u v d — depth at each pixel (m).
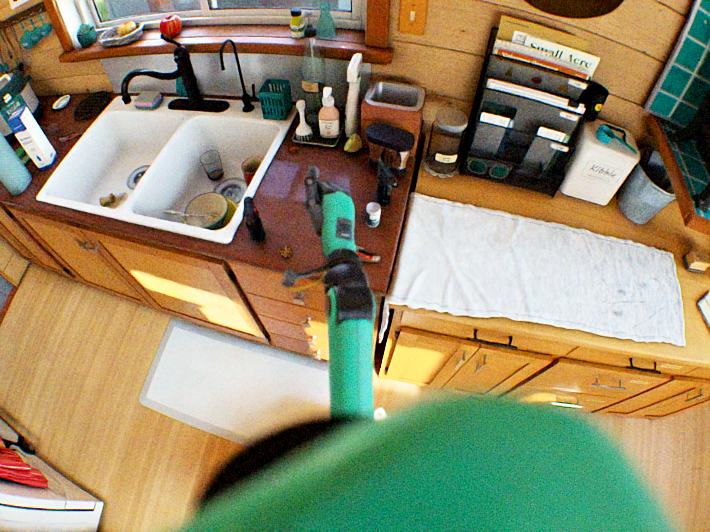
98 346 1.693
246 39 1.022
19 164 1.000
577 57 0.780
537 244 0.977
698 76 0.680
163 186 1.121
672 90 0.757
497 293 0.902
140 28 1.067
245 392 1.607
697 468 1.309
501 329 0.877
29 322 1.735
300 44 0.991
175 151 1.141
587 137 0.905
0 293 1.818
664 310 0.869
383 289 0.870
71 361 1.639
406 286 0.910
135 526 1.254
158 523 1.277
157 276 1.303
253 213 0.838
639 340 0.823
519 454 0.086
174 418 1.534
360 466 0.087
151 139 1.326
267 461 0.155
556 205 1.057
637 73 0.797
